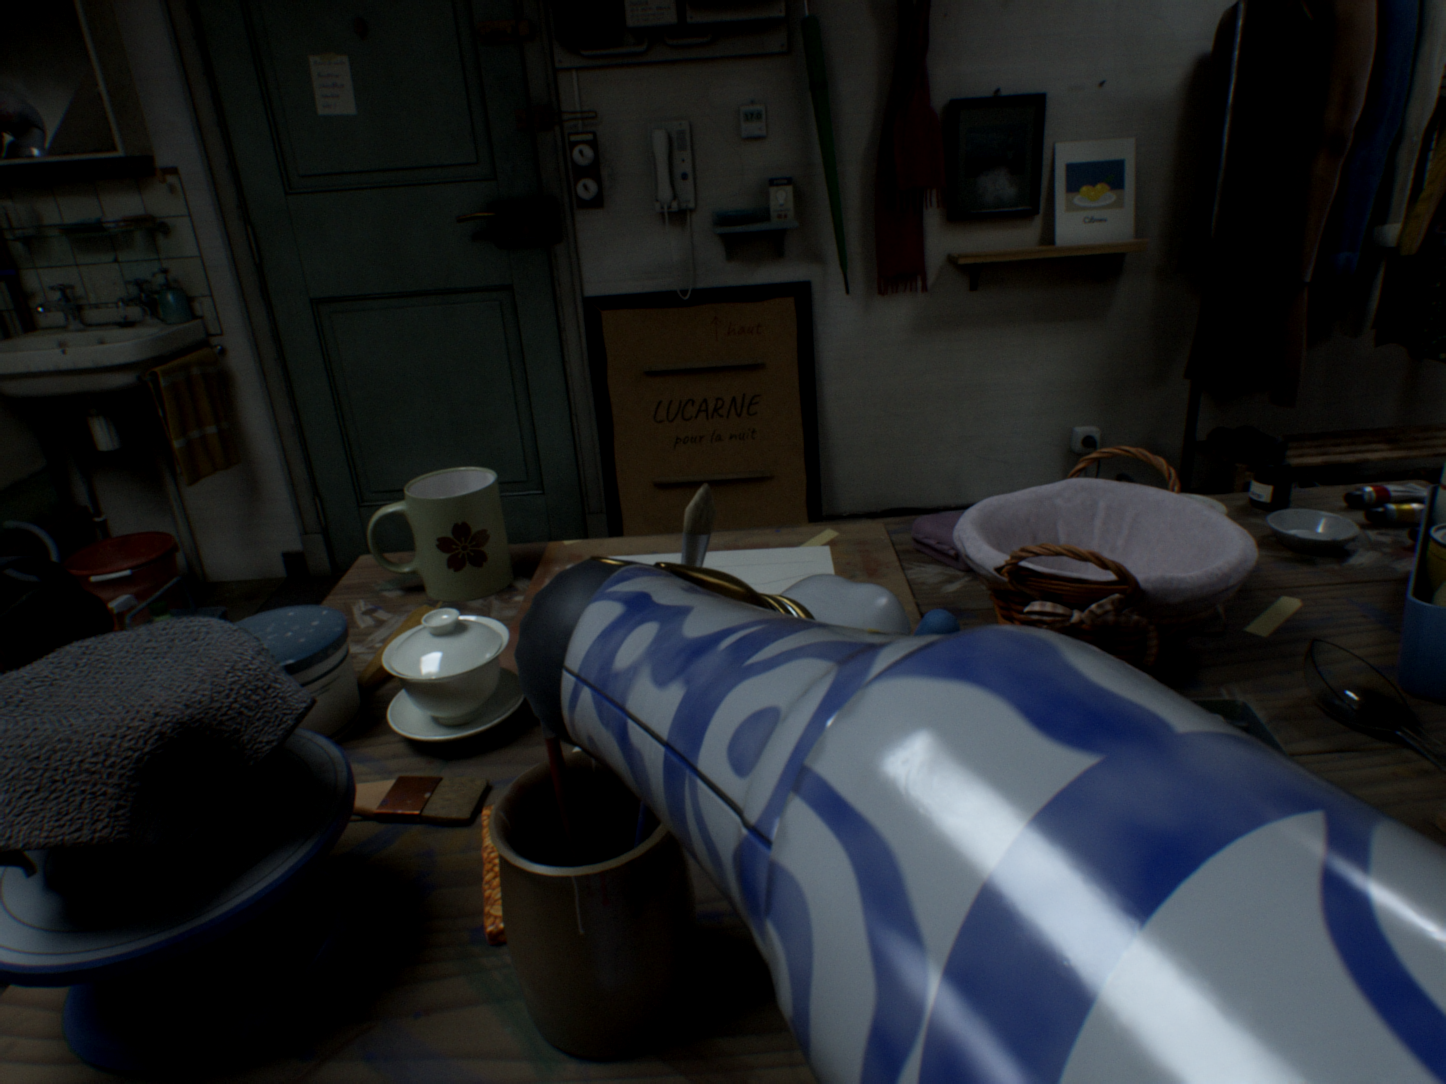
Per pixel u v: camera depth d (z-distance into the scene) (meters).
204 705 0.465
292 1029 0.513
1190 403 2.490
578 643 0.285
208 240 2.542
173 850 0.469
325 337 2.660
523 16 2.343
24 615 1.514
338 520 2.859
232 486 2.810
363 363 2.683
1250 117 2.248
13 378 2.313
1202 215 2.468
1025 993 0.098
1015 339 2.693
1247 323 2.363
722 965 0.533
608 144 2.472
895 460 2.825
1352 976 0.085
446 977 0.539
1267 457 2.391
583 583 0.332
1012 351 2.706
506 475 2.821
